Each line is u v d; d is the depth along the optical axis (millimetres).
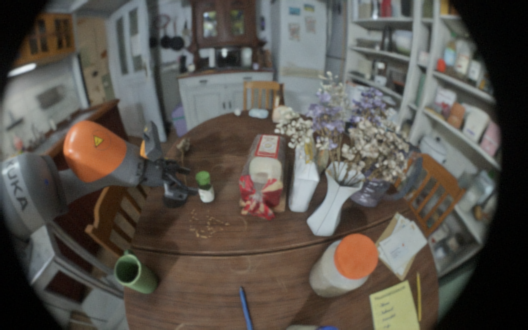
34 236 217
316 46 1698
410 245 322
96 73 1966
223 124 1033
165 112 2514
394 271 278
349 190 324
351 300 256
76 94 1166
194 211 519
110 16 1340
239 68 2107
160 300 271
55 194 152
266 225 478
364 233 412
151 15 1687
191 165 713
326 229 418
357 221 454
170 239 427
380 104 255
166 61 2195
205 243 427
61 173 212
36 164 120
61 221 581
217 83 2010
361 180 330
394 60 923
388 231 394
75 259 597
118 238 1068
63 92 956
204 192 512
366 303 236
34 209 100
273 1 1517
